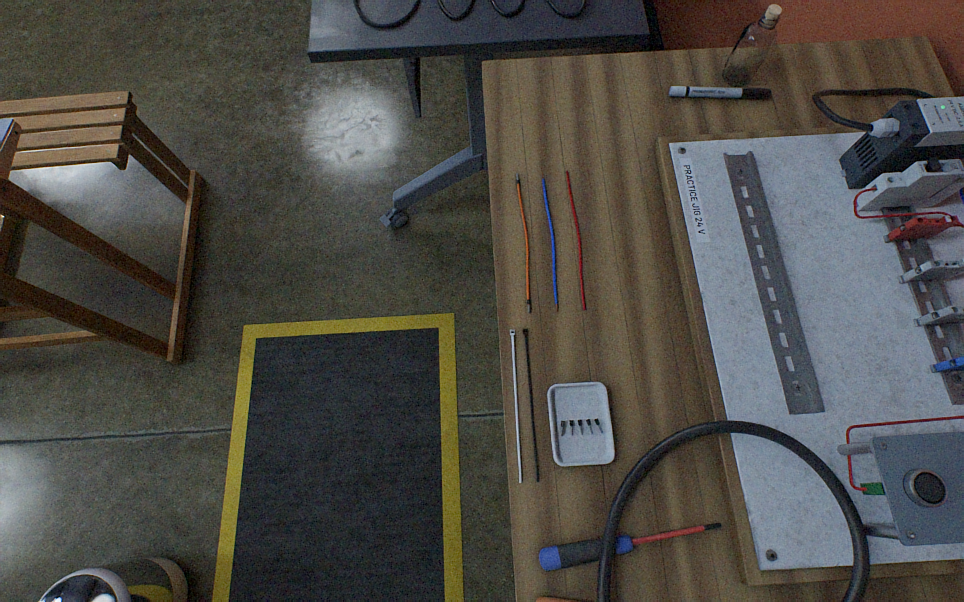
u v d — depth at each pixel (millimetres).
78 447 1396
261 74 1834
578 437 512
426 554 1281
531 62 682
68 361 1479
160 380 1456
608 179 618
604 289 570
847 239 563
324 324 1501
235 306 1530
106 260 1239
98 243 1214
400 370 1443
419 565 1273
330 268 1568
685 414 521
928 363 514
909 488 418
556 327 555
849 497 462
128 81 1832
